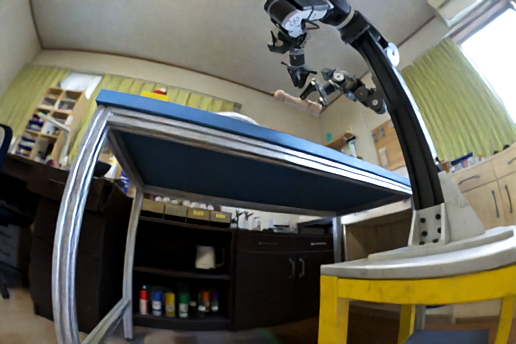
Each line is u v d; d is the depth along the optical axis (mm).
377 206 907
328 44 1667
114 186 627
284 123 2343
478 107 788
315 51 1769
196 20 1416
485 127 724
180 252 1223
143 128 313
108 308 530
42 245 389
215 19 1430
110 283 605
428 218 253
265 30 1567
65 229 193
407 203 892
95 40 1321
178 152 477
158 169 590
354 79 669
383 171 607
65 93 925
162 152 476
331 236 1314
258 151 408
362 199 894
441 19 915
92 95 1279
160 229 1216
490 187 474
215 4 1280
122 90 1475
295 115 2495
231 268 947
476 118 808
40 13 612
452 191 227
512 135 525
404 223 1227
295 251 1120
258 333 794
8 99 674
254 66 2001
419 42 1253
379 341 559
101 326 271
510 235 95
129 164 490
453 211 218
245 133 397
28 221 478
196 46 1706
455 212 215
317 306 1037
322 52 1771
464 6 621
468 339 136
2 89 598
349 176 518
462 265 107
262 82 2233
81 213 229
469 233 183
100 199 516
